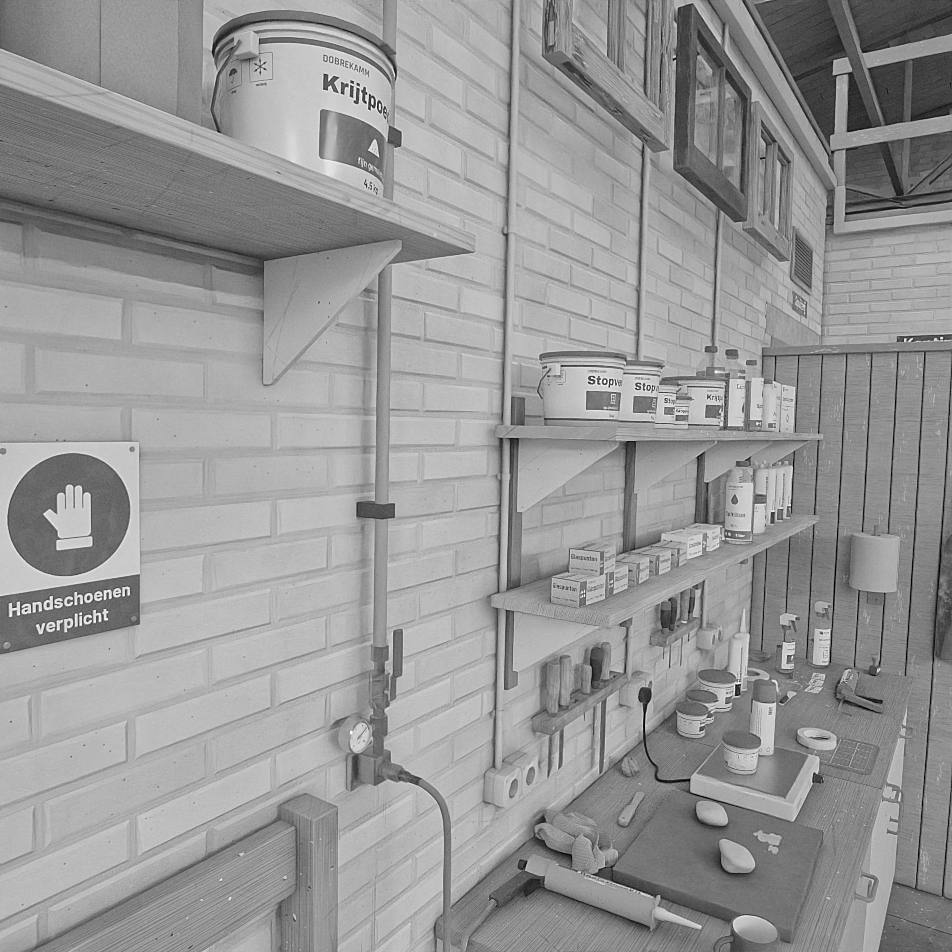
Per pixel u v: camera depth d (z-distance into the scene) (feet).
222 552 3.242
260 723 3.454
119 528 2.823
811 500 10.436
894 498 9.846
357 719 3.794
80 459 2.685
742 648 8.765
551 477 4.959
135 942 2.805
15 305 2.483
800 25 18.013
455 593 4.701
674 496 7.960
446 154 4.381
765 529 8.520
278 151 2.598
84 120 1.777
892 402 9.814
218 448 3.193
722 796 6.208
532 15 5.084
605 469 6.488
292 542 3.570
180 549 3.068
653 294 7.180
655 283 7.220
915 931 8.986
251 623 3.382
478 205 4.676
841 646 10.282
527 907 4.834
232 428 3.241
